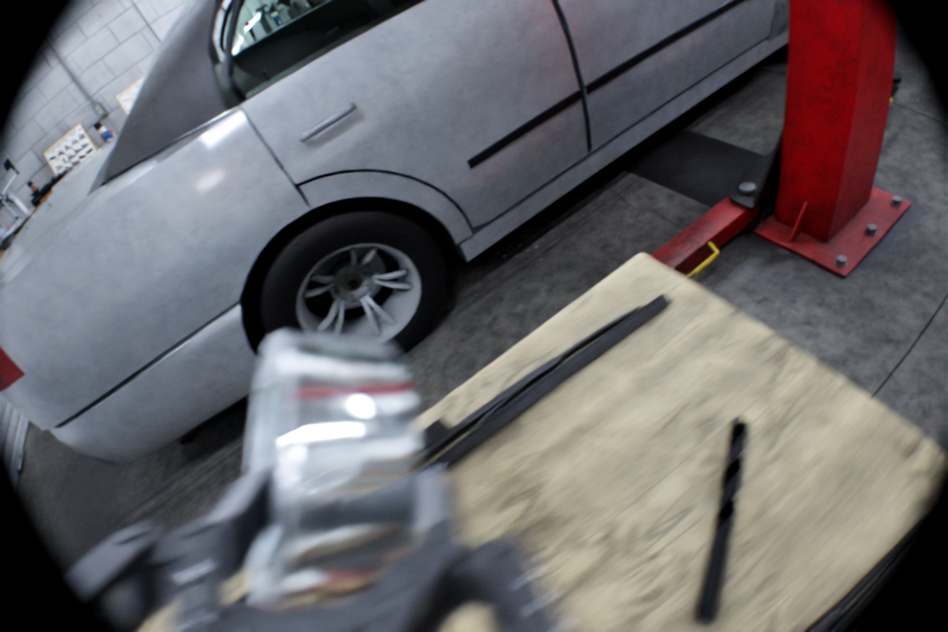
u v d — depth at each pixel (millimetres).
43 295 1033
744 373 354
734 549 275
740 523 284
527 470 368
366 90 1170
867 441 283
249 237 1189
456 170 1379
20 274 998
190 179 1082
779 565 258
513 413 401
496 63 1277
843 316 1187
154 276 1127
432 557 117
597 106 1522
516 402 405
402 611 92
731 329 384
